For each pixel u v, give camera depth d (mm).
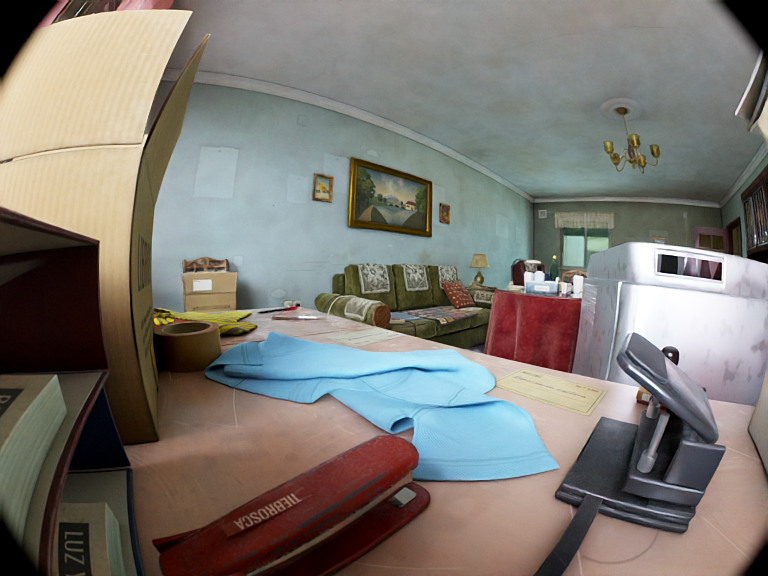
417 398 275
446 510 134
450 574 87
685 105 1127
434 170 3637
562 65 1463
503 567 86
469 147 3598
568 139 2761
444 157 3753
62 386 69
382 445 132
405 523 122
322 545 93
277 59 1647
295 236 2506
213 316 613
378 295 2723
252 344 414
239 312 740
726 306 310
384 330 608
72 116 75
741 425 105
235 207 2098
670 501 73
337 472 110
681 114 1283
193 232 1889
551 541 96
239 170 2061
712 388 328
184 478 129
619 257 563
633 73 1165
